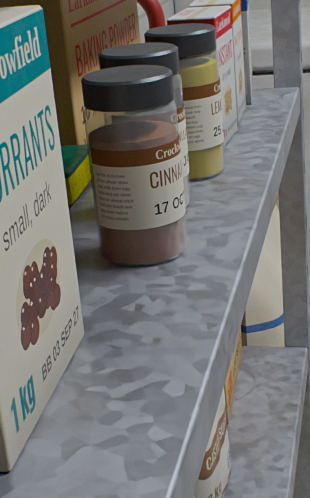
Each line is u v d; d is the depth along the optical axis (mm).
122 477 427
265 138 970
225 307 590
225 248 686
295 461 1105
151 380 510
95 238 729
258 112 1083
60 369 517
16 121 450
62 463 442
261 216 763
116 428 467
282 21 1173
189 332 561
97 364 533
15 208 445
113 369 525
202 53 812
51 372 500
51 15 874
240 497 1018
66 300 529
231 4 982
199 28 820
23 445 455
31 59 476
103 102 625
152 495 413
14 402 442
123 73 646
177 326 570
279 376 1260
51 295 500
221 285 623
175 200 659
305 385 1286
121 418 476
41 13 495
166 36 803
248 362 1304
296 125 1219
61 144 921
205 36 809
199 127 830
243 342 1518
